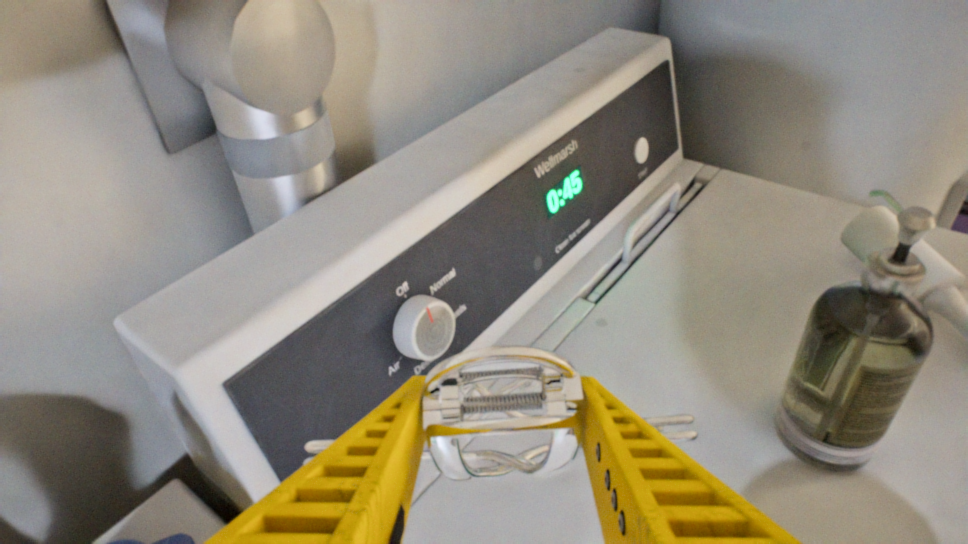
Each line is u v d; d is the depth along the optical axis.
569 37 0.948
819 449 0.468
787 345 0.584
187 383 0.389
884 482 0.471
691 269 0.679
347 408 0.480
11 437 0.500
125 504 0.608
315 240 0.485
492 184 0.574
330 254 0.469
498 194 0.576
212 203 0.569
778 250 0.695
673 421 0.175
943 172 0.871
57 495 0.548
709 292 0.648
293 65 0.476
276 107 0.477
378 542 0.091
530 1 0.840
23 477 0.519
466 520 0.468
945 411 0.517
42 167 0.451
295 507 0.085
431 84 0.743
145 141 0.502
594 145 0.684
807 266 0.671
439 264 0.532
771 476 0.480
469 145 0.592
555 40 0.920
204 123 0.528
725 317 0.618
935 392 0.532
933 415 0.514
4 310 0.464
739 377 0.558
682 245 0.713
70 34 0.436
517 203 0.599
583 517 0.464
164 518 0.484
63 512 0.559
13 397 0.491
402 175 0.555
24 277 0.467
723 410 0.531
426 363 0.537
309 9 0.470
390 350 0.504
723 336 0.598
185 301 0.436
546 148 0.623
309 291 0.444
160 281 0.555
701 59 0.887
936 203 0.912
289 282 0.446
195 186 0.550
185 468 0.651
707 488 0.090
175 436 0.627
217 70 0.451
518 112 0.641
